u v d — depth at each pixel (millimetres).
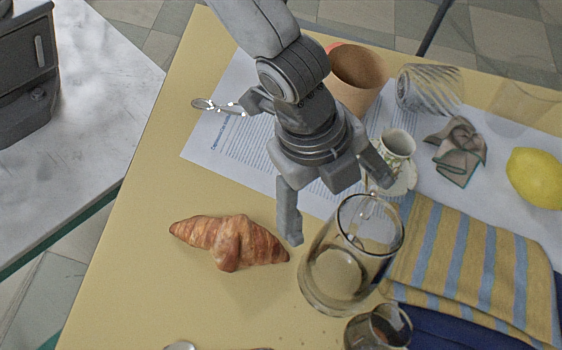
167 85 942
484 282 693
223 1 434
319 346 660
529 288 694
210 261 728
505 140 896
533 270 710
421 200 781
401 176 829
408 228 754
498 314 660
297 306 693
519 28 2237
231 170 828
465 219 765
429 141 885
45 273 1436
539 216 799
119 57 1038
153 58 2006
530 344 647
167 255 731
